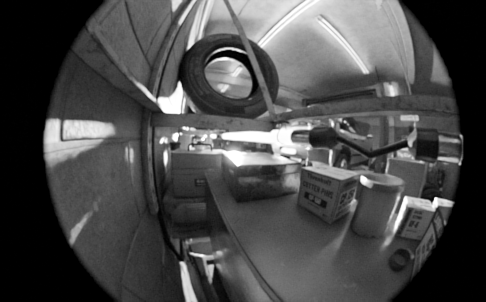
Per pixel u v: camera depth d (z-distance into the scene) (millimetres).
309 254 110
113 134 130
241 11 1321
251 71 1079
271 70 906
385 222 92
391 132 3975
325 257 99
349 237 123
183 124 330
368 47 1383
